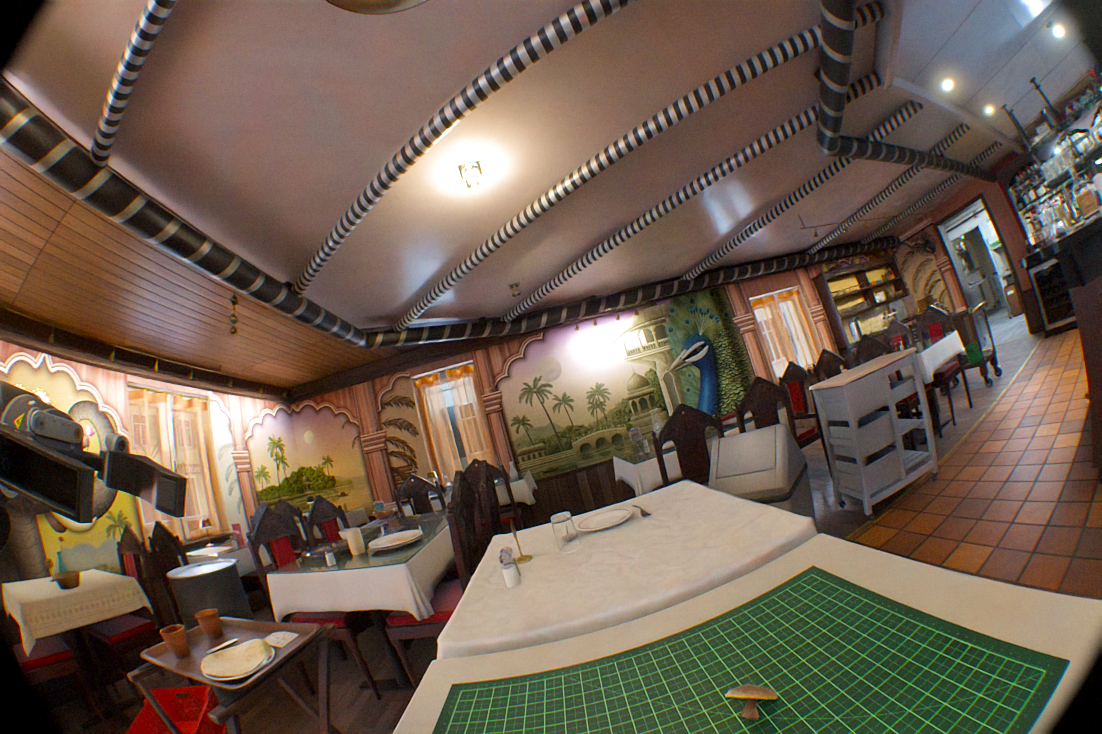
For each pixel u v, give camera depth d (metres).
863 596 0.300
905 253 4.240
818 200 2.682
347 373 3.856
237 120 0.783
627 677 0.352
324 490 3.702
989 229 3.637
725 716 0.229
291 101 0.842
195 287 1.445
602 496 3.764
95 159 0.425
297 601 1.077
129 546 0.967
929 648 0.154
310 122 0.964
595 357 4.059
